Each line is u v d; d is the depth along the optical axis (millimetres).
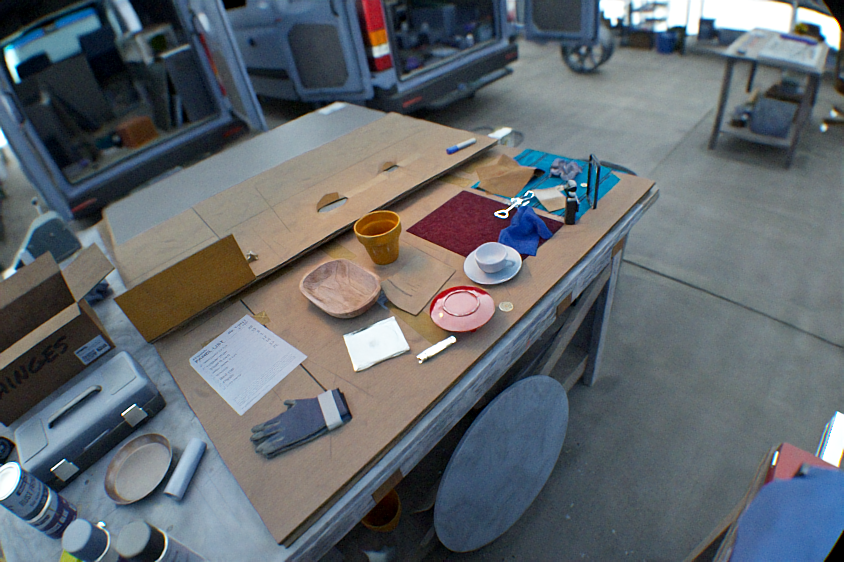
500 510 1400
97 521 837
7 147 9639
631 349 1987
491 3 4490
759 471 689
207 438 969
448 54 4392
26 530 828
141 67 4400
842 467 1345
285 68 4776
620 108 4135
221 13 3051
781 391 1659
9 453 1006
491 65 4432
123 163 3750
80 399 957
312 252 1446
